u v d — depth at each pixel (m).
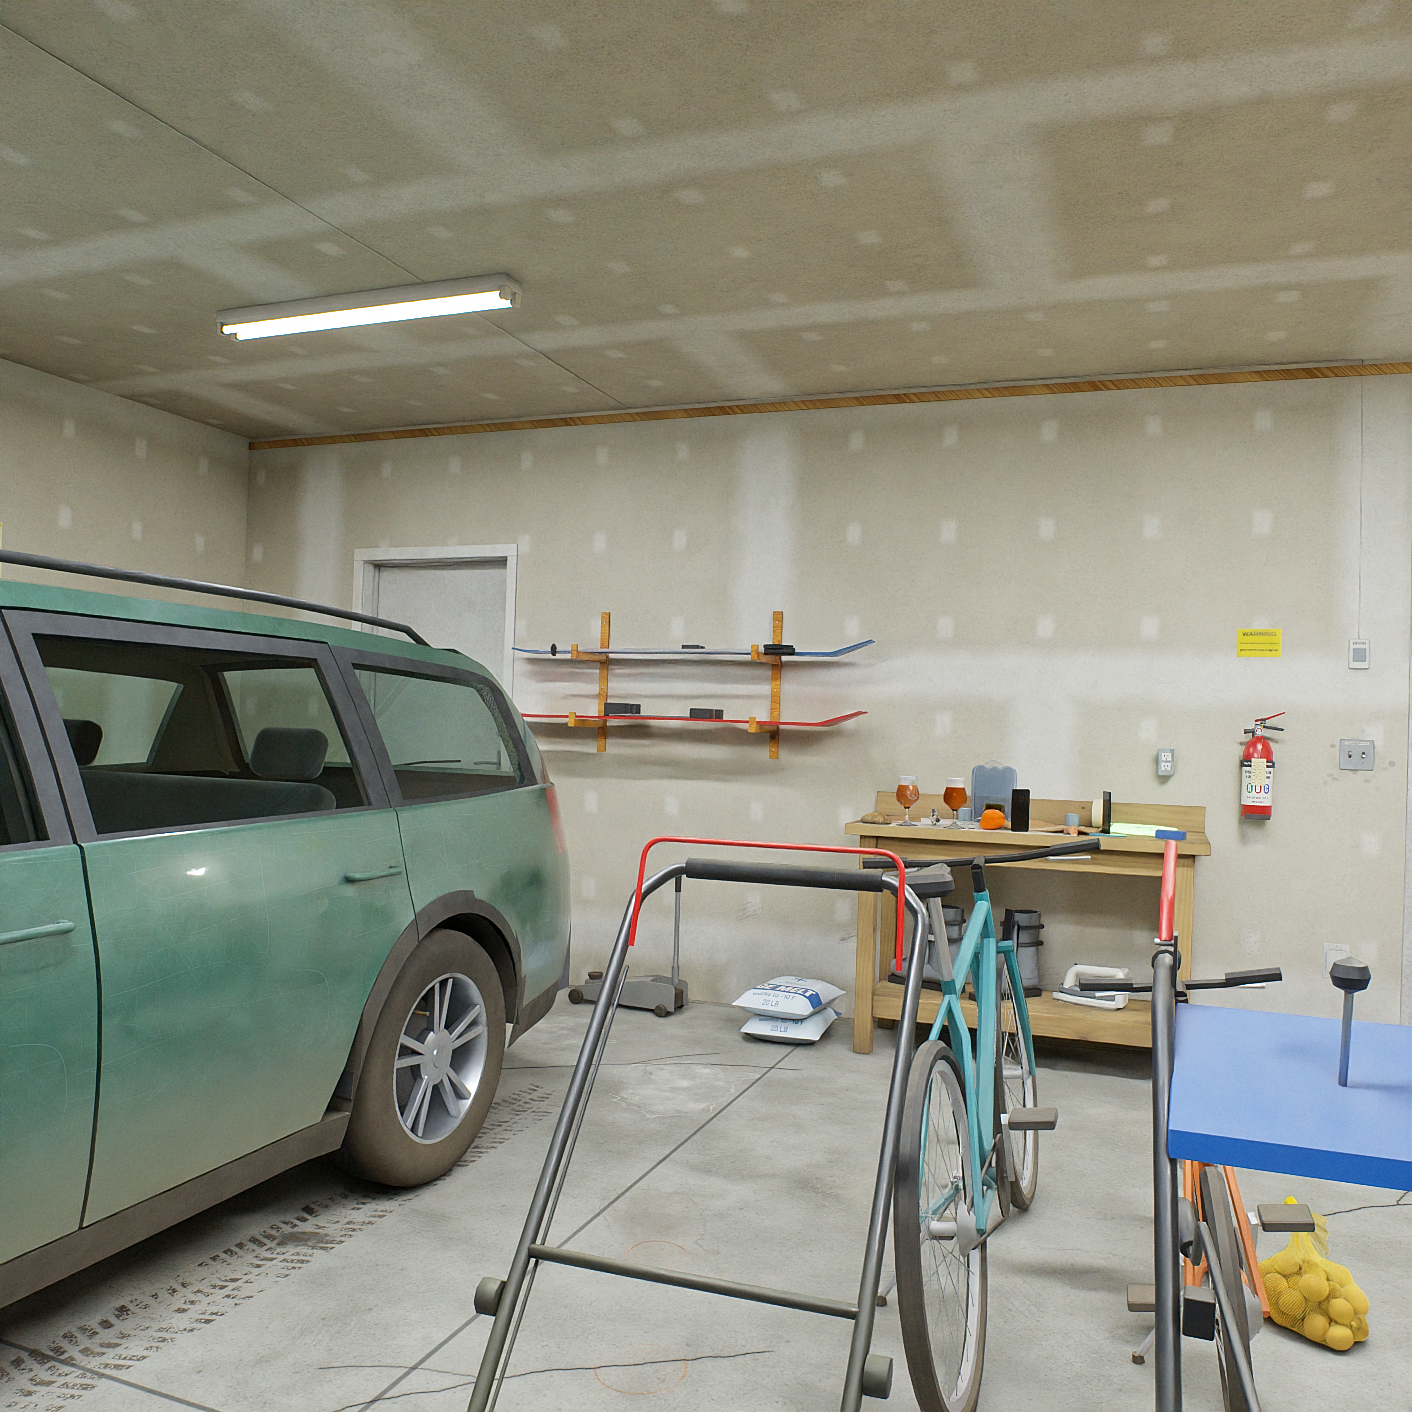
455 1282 2.555
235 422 5.930
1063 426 4.795
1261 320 4.036
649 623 5.429
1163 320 4.079
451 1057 3.328
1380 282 3.650
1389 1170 1.141
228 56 2.580
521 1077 4.066
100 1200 2.094
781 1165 3.317
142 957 2.153
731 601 5.290
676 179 3.141
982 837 4.314
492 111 2.806
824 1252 2.765
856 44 2.481
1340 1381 2.226
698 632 5.342
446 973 3.125
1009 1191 2.556
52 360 4.916
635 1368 2.232
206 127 2.905
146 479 5.641
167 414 5.750
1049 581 4.801
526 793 3.631
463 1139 3.199
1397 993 4.316
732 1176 3.225
